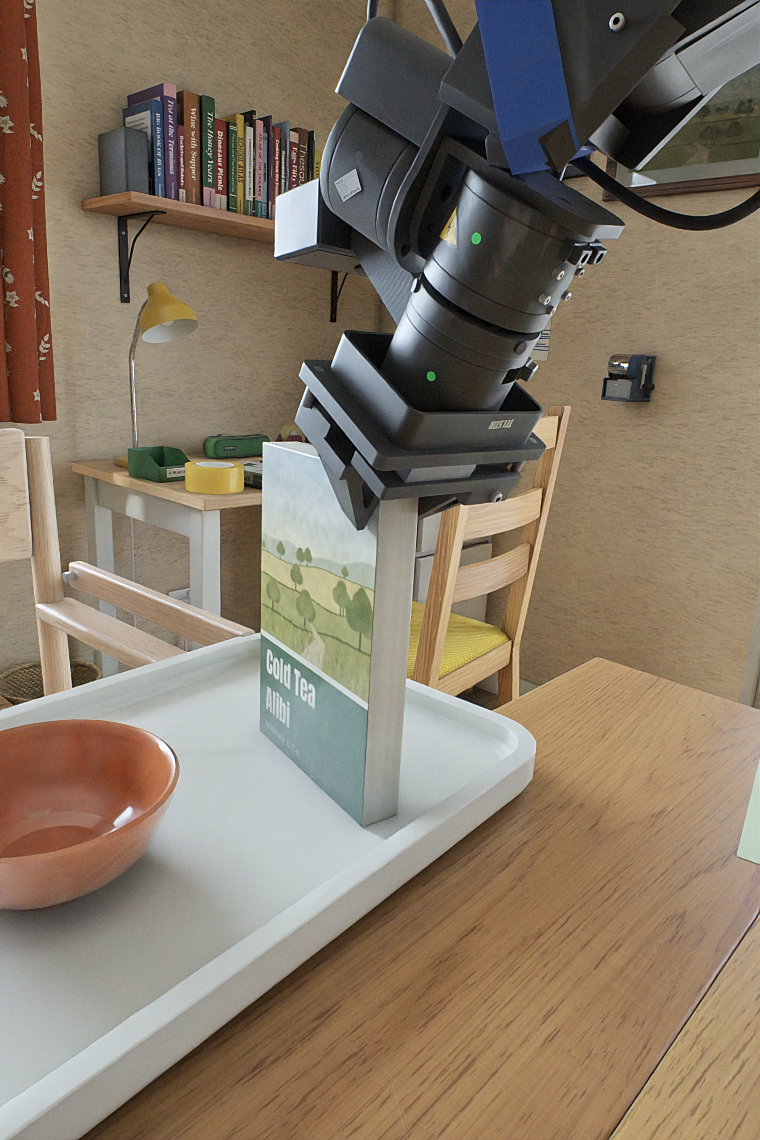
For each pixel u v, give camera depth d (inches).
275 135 72.69
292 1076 11.42
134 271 73.04
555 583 86.63
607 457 79.83
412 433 12.16
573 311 79.79
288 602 18.27
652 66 9.30
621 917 15.10
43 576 30.49
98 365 72.51
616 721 23.43
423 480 13.17
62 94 64.94
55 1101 9.58
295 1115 10.84
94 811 15.88
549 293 11.61
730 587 73.32
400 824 16.80
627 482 78.76
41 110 59.92
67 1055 10.97
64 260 68.09
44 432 70.19
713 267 69.72
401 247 12.41
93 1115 10.09
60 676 31.48
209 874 14.88
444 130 11.23
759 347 68.17
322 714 17.49
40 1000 11.85
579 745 21.83
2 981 12.16
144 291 74.22
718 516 73.01
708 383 71.67
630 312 75.66
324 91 84.34
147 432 77.82
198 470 58.45
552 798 19.10
